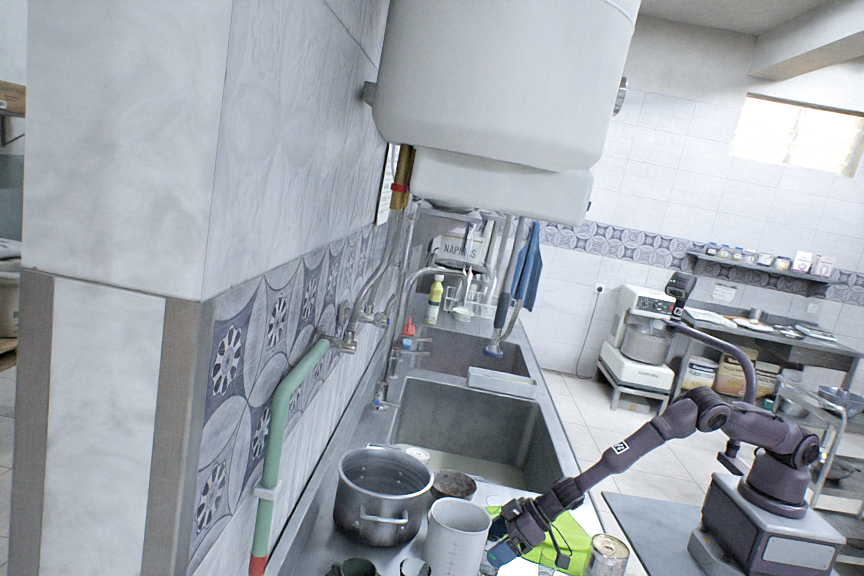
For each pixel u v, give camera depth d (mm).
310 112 652
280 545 925
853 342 5277
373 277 912
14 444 492
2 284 3444
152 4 411
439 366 2864
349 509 1120
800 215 5069
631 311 4821
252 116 485
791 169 4992
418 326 2782
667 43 4841
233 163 466
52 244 454
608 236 5212
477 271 3812
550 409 2024
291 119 590
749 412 1075
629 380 4677
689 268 5227
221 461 586
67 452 492
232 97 438
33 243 454
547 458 1775
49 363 474
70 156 438
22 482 499
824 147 7726
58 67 424
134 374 473
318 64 645
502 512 1078
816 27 3961
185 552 530
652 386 4675
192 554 555
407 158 892
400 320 2083
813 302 5223
